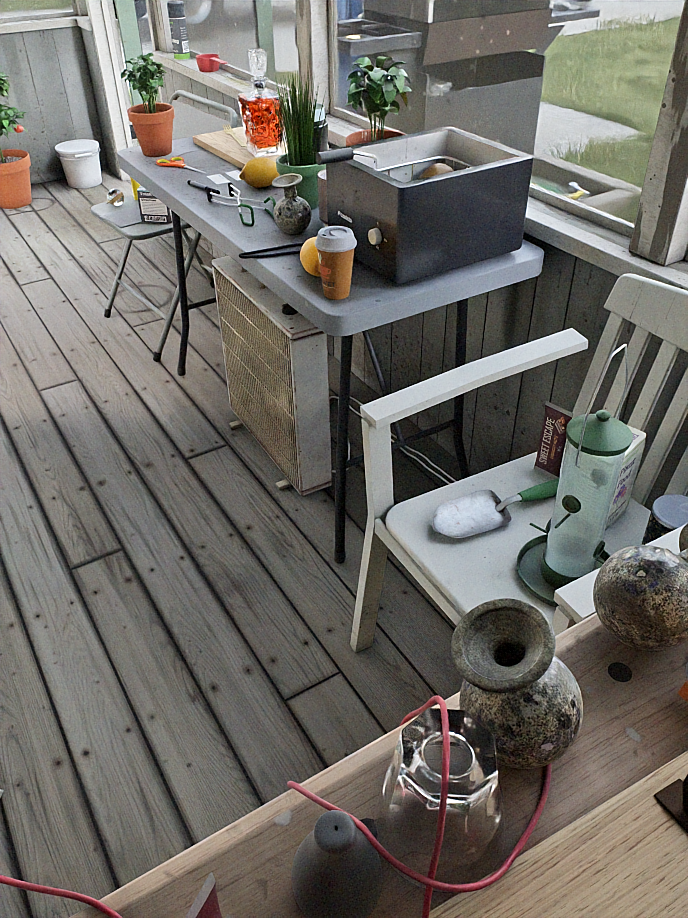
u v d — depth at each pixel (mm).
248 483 2170
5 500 2130
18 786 1461
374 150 1559
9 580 1887
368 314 1419
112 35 3880
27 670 1675
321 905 438
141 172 2074
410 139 1591
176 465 2241
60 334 2888
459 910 452
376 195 1412
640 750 552
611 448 1075
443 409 2207
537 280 1702
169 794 1444
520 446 1951
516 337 1822
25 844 1375
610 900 455
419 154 1622
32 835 1388
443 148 1647
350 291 1469
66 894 481
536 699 498
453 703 585
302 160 1752
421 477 2176
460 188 1410
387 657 1686
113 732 1551
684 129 1296
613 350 1450
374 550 1502
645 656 616
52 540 1997
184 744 1527
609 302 1429
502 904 454
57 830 1394
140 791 1451
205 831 1388
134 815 1414
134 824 1401
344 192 1506
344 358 1623
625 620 583
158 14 3095
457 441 1978
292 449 2244
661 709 578
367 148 1548
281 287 1529
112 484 2177
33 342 2842
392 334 2313
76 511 2088
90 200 4052
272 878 486
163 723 1565
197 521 2048
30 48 3938
